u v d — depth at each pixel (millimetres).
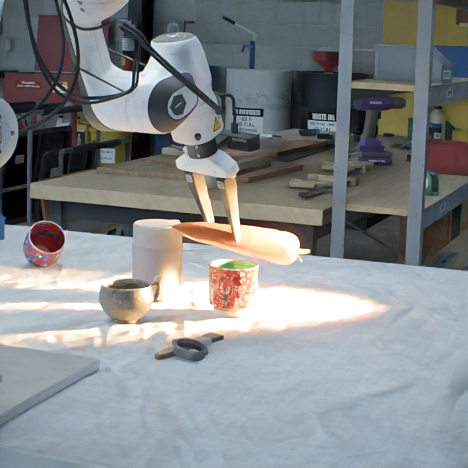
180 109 1779
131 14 10464
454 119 9284
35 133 6627
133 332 1826
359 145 4117
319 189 3286
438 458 1313
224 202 1943
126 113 1779
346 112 2945
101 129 1850
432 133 4613
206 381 1583
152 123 1763
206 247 2562
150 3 10641
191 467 1265
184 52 1798
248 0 10295
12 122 1408
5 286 2111
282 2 10176
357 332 1872
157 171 3553
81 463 1266
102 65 1806
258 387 1564
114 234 7021
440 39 9227
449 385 1596
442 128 4608
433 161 3738
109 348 1729
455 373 1655
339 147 2966
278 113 9810
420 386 1589
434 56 3203
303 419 1439
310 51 10148
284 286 2195
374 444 1355
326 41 10081
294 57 10211
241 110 9785
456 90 3231
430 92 2874
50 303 1995
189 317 1934
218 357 1703
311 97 9563
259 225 3144
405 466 1286
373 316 1982
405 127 9446
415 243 2929
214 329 1862
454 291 2197
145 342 1770
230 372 1629
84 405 1462
